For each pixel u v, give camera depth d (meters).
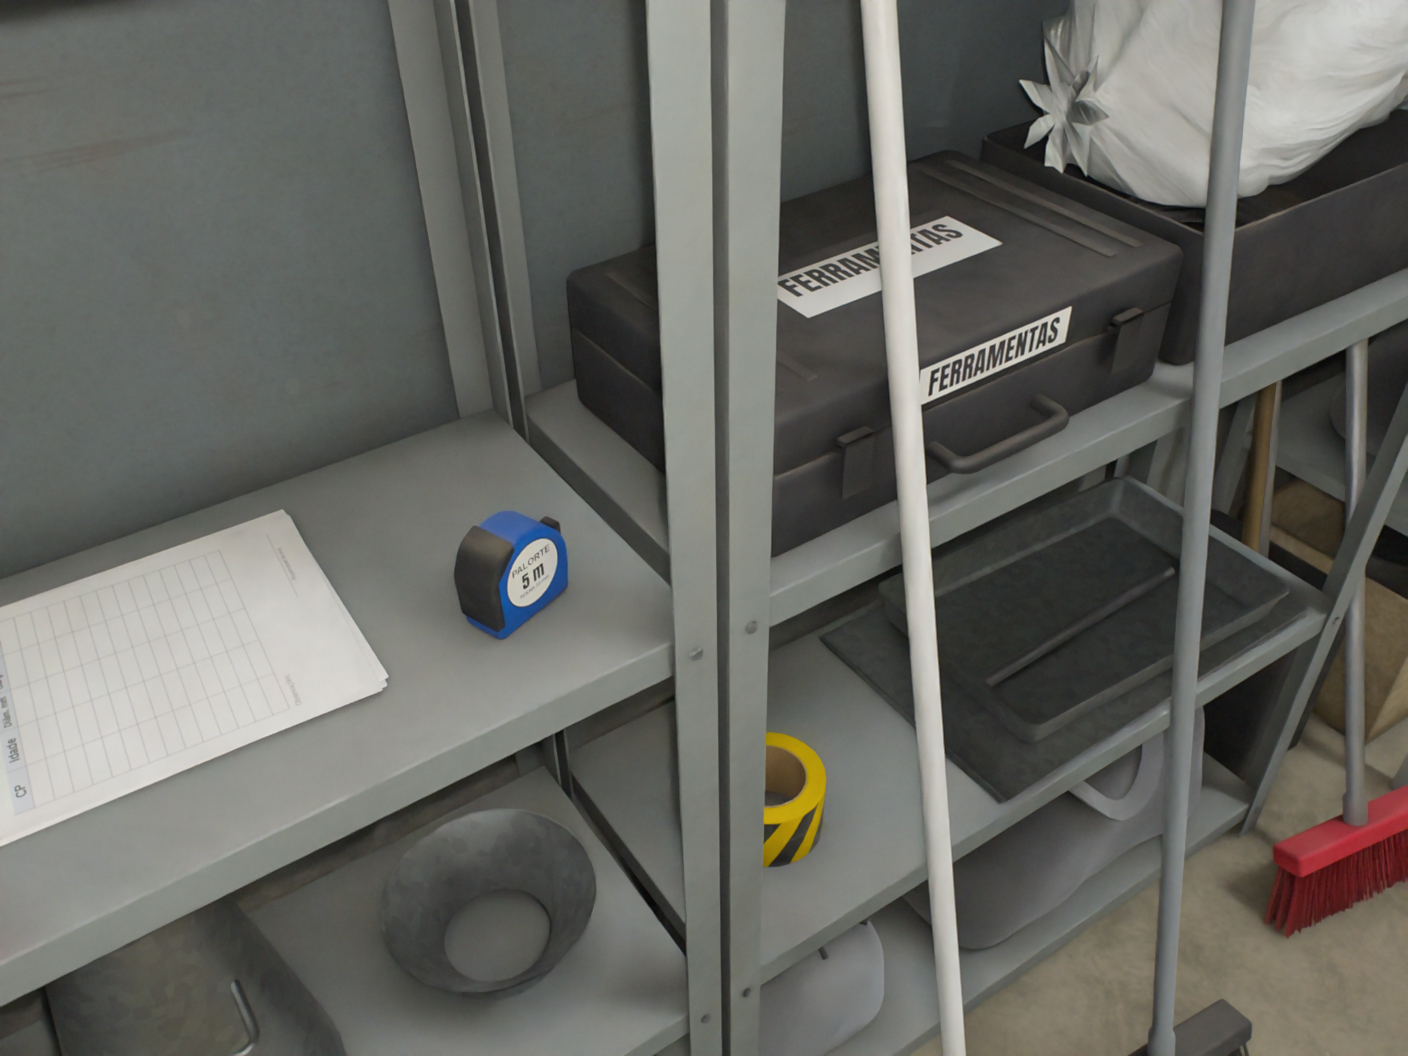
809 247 1.000
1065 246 0.990
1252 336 1.108
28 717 0.773
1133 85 1.034
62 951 0.665
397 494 0.952
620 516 0.941
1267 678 1.689
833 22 1.054
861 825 1.263
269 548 0.896
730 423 0.734
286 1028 0.977
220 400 0.920
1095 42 1.048
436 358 1.006
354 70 0.850
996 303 0.921
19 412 0.845
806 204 1.063
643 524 0.917
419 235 0.940
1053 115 1.061
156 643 0.822
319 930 1.182
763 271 0.686
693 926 1.024
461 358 1.004
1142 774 1.515
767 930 1.171
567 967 1.146
